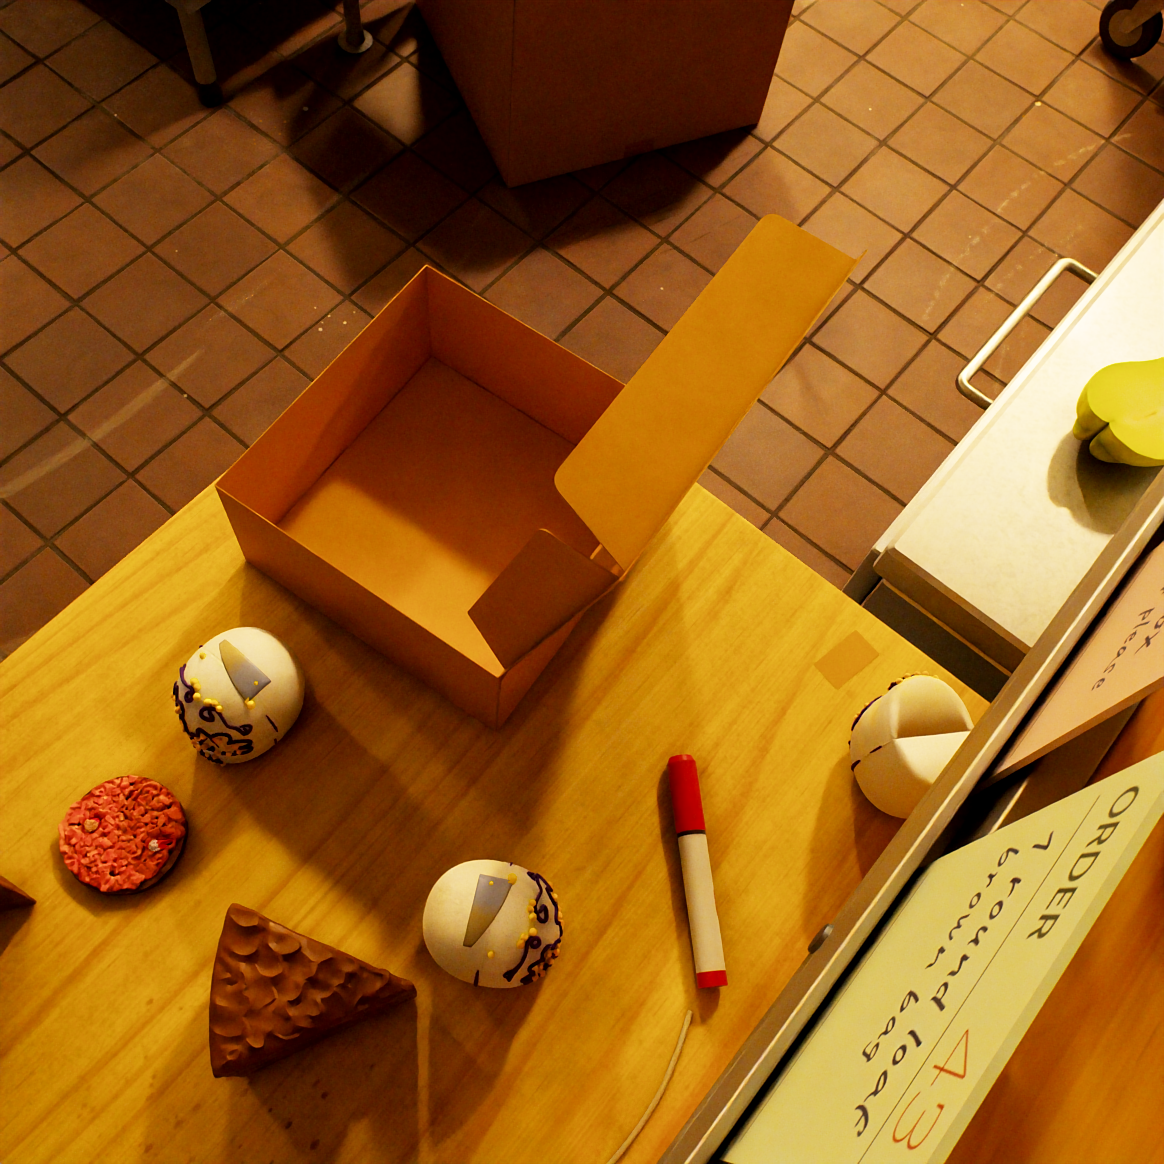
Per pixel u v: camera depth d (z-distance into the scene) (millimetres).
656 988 658
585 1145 623
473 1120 624
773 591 767
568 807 698
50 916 654
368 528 763
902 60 2266
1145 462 791
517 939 592
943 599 784
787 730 728
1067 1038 220
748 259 495
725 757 718
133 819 670
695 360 475
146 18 2184
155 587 741
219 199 2019
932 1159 132
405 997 620
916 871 250
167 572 746
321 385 705
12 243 1950
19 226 1965
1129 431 791
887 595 827
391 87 2152
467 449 793
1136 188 2165
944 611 793
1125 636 237
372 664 728
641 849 691
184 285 1936
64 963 644
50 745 694
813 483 1853
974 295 2033
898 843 260
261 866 673
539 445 798
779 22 1960
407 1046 638
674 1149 233
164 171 2034
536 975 604
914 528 794
